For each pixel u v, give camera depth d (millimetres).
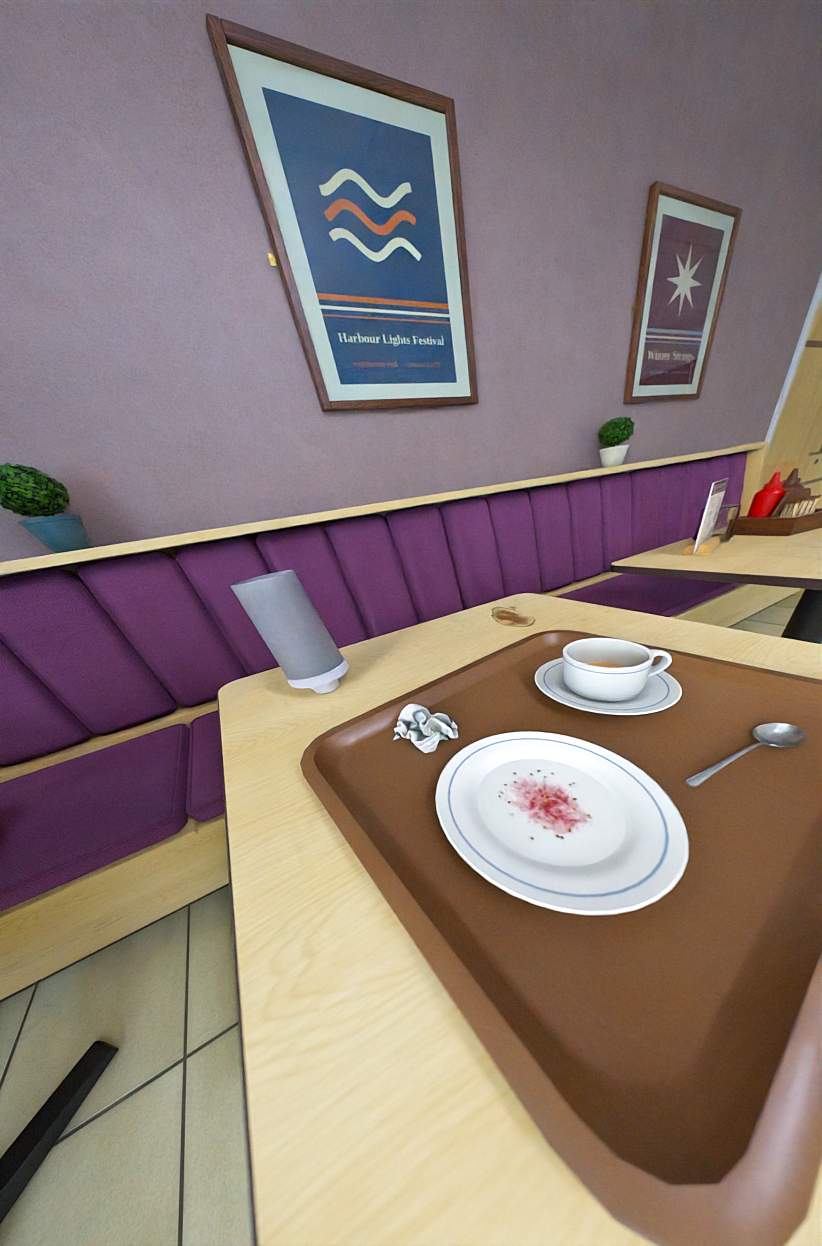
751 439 2006
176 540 790
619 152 1022
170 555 849
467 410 1146
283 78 674
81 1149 512
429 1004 172
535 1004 164
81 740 881
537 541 1369
